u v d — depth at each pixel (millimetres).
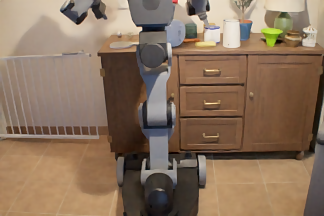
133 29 2725
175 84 2395
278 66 2311
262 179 2449
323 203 1803
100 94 2963
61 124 3100
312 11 2586
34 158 2792
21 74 2925
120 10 2669
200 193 2346
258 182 2421
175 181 2000
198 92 2418
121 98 2462
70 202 2298
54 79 2929
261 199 2258
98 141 3011
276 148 2556
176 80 2383
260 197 2276
